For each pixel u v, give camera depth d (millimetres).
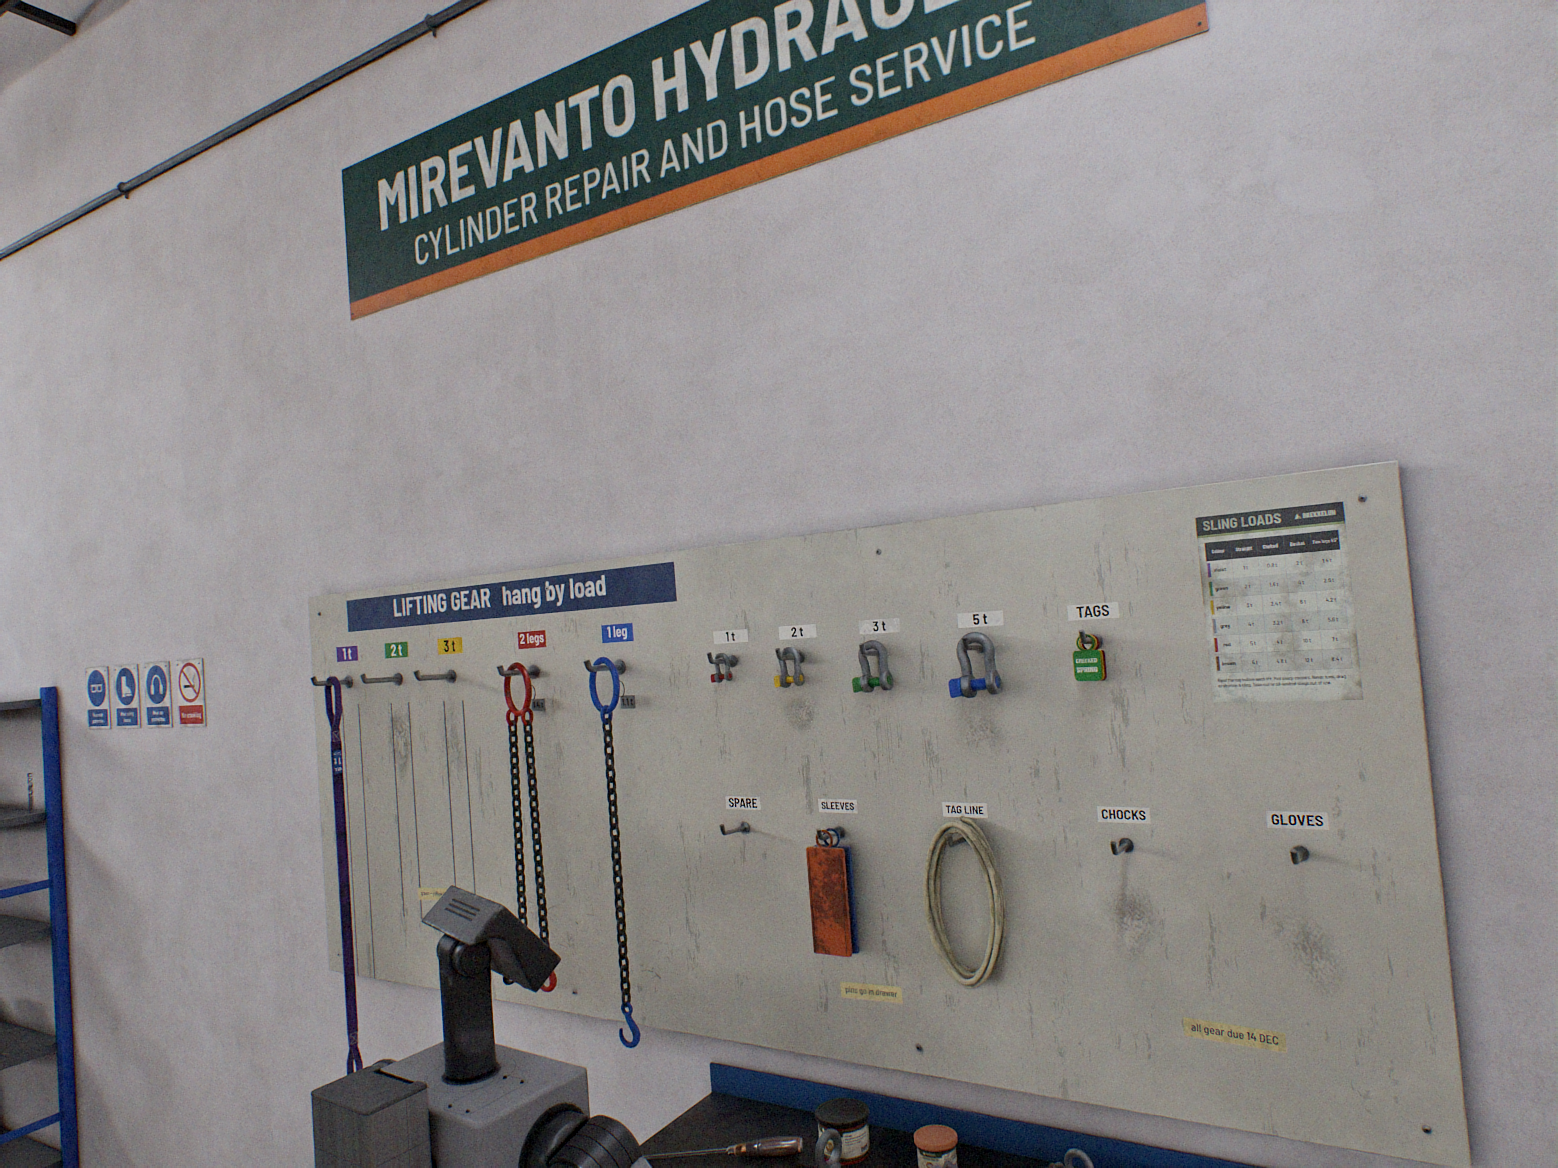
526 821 2450
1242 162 1678
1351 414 1599
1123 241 1776
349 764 2791
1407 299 1560
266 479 3058
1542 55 1473
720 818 2161
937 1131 1857
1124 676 1733
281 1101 3029
